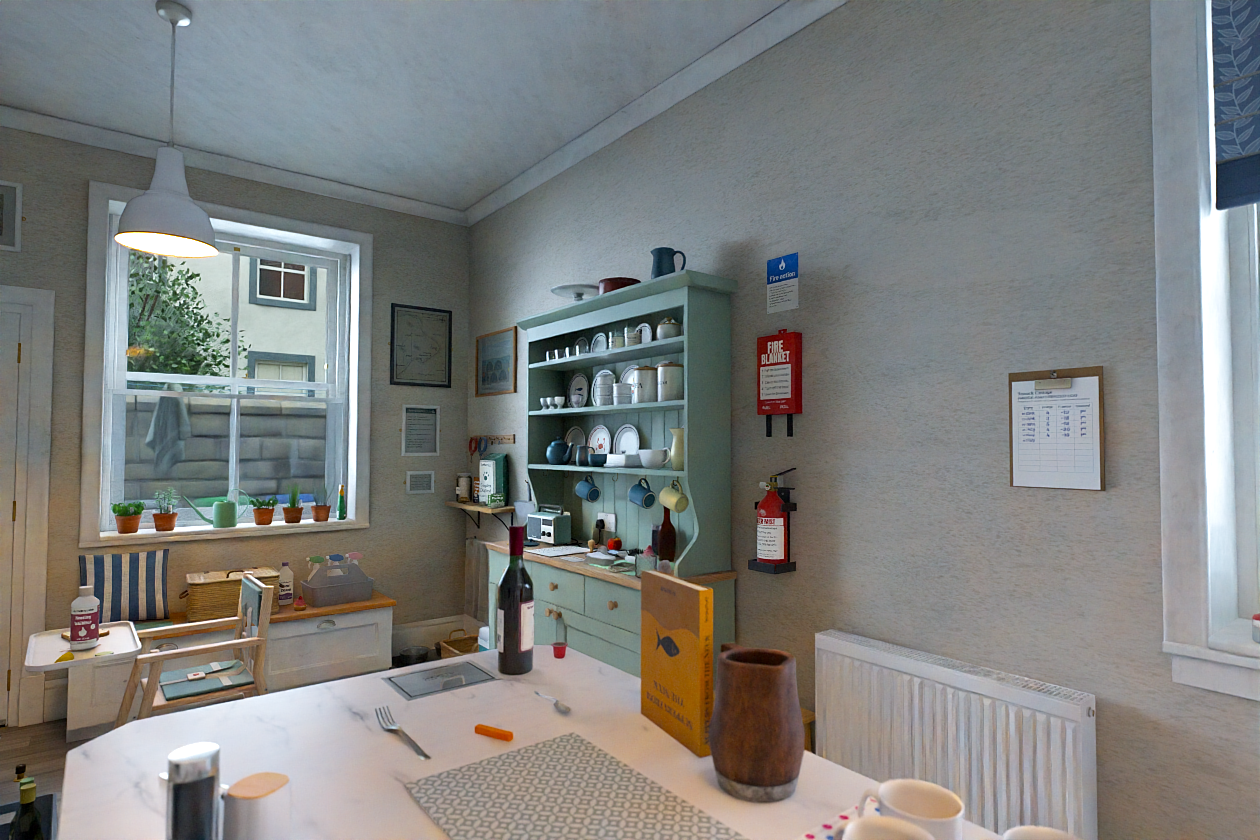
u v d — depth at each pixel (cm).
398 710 119.4
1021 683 180.5
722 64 283.7
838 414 237.4
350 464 439.9
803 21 251.8
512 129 351.1
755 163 270.5
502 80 304.1
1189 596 158.9
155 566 357.2
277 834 72.2
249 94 316.9
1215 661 153.6
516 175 410.9
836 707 221.1
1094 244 176.9
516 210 428.4
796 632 249.7
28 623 333.6
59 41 275.7
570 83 306.4
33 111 333.7
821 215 244.9
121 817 84.9
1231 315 175.3
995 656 194.2
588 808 86.0
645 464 286.7
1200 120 161.2
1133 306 169.9
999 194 196.1
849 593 232.4
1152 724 165.0
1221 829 154.5
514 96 318.0
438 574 463.8
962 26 205.7
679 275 259.5
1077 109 180.7
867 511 227.6
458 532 473.4
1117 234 172.9
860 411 230.6
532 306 409.7
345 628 384.2
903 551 217.1
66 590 343.6
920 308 214.4
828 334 241.4
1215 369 164.4
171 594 370.6
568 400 364.1
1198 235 159.0
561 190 386.3
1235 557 172.4
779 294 259.1
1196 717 158.4
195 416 394.1
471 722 114.3
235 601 355.1
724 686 91.7
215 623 251.1
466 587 454.7
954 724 190.3
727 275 281.4
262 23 263.5
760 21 259.7
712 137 290.2
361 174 410.1
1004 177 195.1
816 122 247.6
